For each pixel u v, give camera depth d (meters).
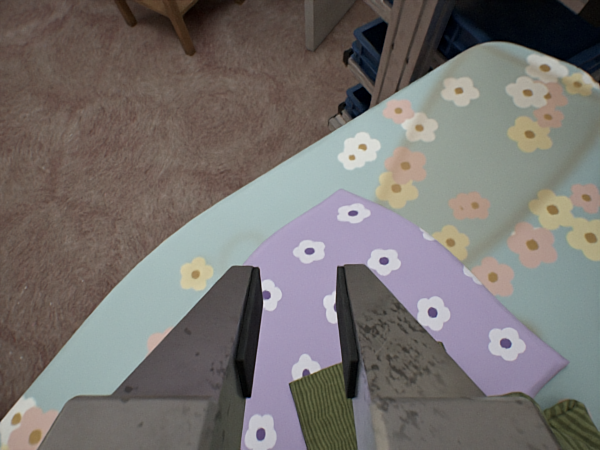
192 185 1.249
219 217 0.231
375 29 0.754
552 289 0.199
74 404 0.056
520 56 0.263
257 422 0.184
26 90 1.477
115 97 1.428
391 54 0.577
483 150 0.236
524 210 0.218
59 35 1.590
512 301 0.199
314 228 0.223
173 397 0.057
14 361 1.063
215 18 1.559
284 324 0.202
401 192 0.228
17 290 1.148
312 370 0.192
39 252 1.193
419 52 0.515
